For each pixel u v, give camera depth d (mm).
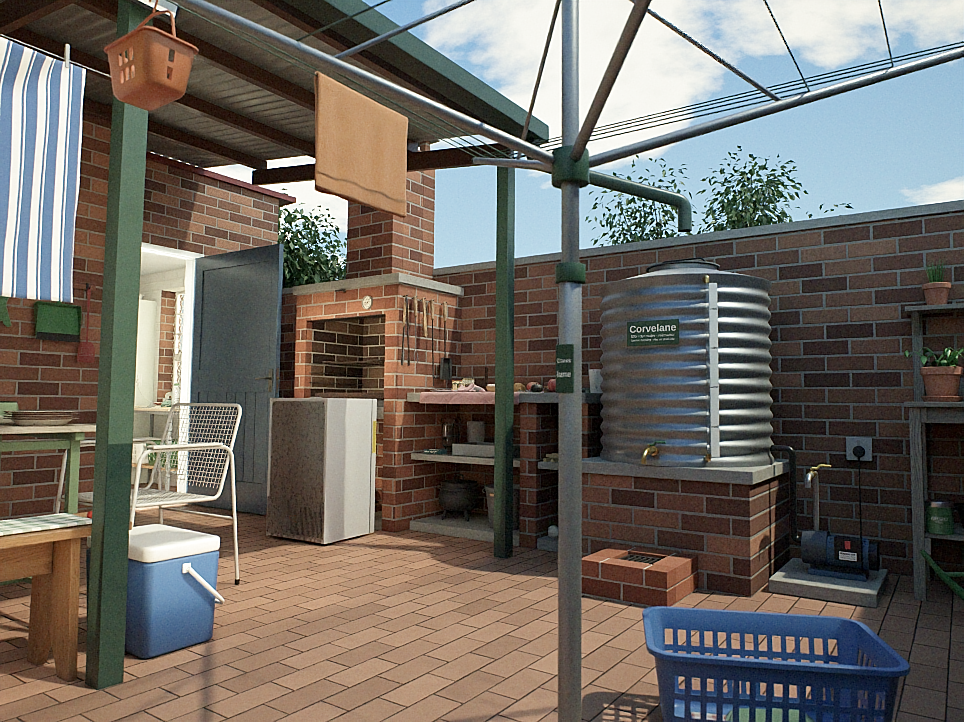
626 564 2946
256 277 5233
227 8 2831
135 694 1950
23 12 2634
